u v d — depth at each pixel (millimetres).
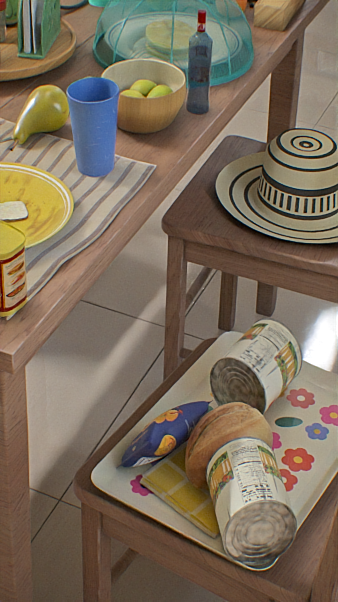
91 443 2308
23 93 1825
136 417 1661
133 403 2418
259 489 1382
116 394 2440
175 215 2142
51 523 2119
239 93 1866
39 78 1878
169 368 2288
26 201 1526
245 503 1368
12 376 1374
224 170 2266
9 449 1413
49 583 1998
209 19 1866
